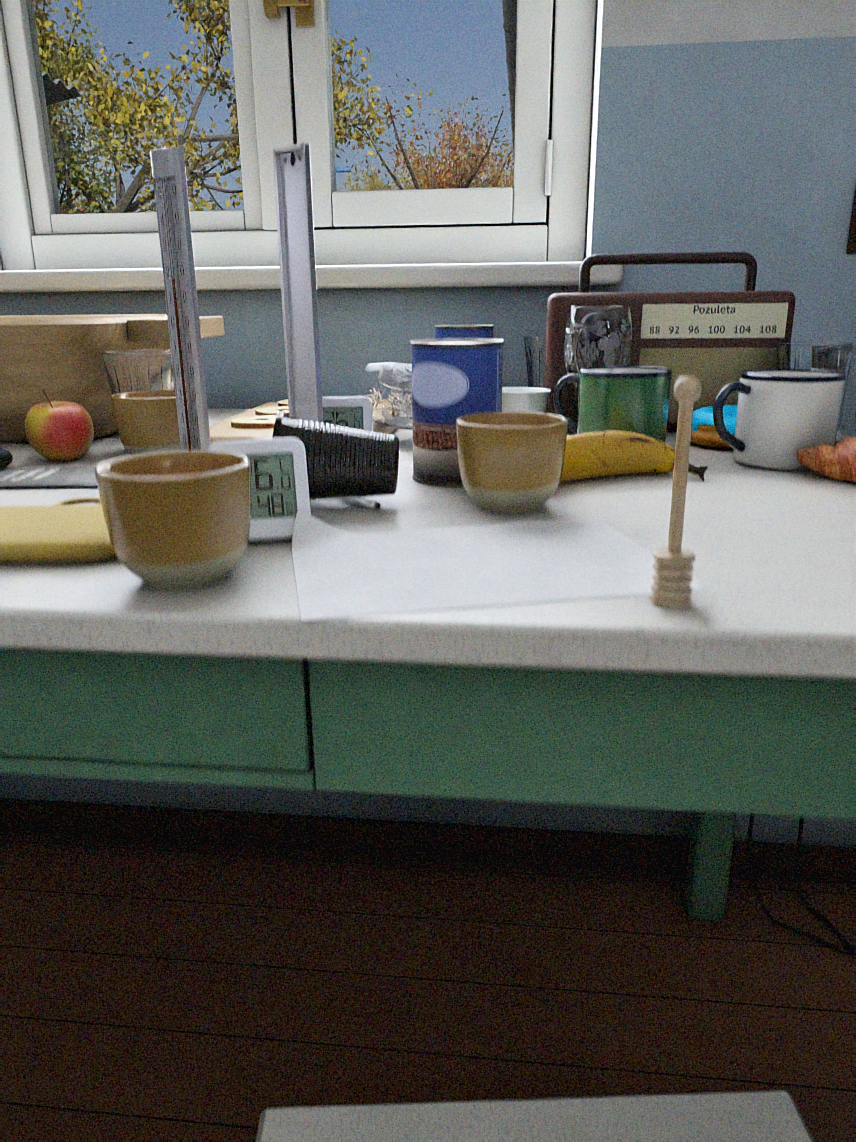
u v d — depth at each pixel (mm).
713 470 730
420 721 460
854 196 1052
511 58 6296
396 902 1316
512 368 1166
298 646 404
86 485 683
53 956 1215
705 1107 492
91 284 1155
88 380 876
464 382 650
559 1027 1087
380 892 1339
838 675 378
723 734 443
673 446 849
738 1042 1063
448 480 675
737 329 889
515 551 501
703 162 1060
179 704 472
